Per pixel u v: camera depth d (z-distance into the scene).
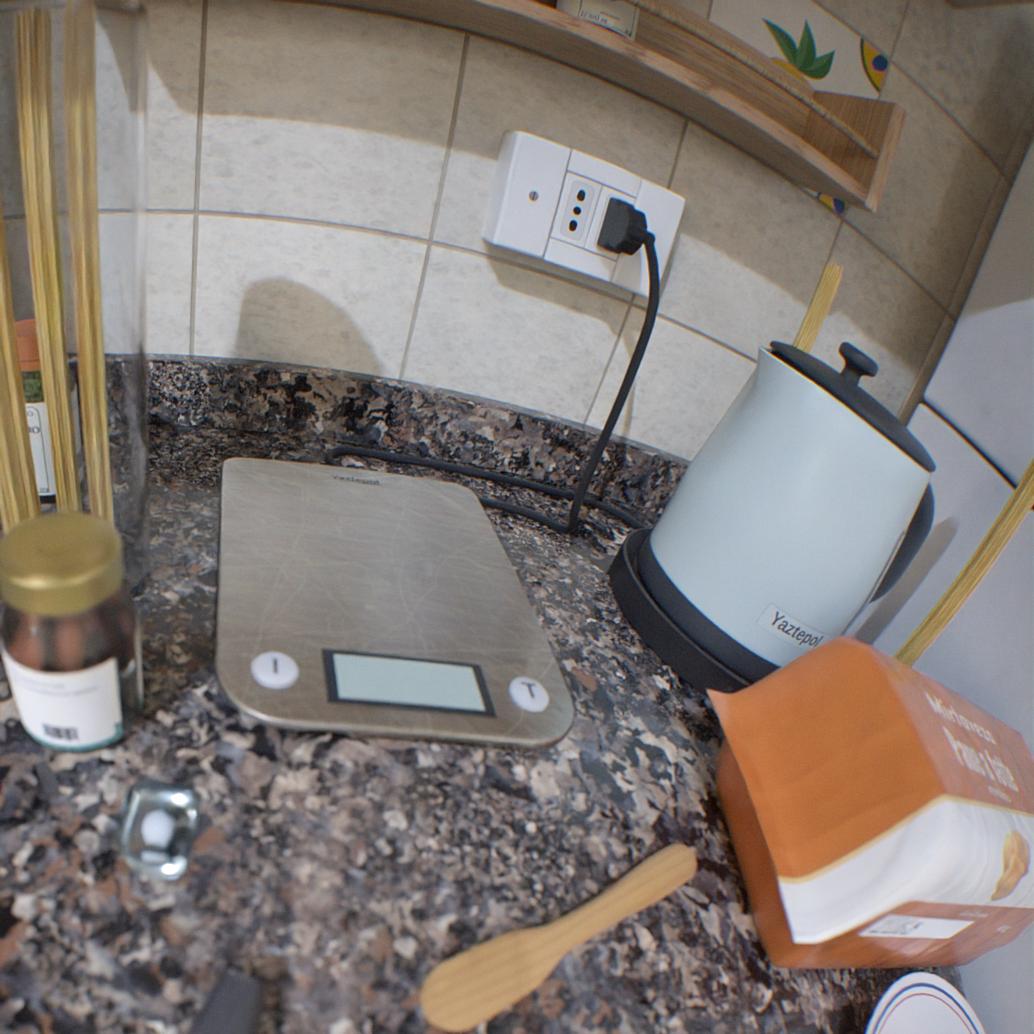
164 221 0.294
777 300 0.235
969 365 0.137
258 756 0.245
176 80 0.214
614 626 0.308
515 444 0.379
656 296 0.208
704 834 0.233
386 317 0.334
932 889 0.120
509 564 0.296
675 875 0.211
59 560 0.181
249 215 0.289
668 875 0.211
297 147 0.246
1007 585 0.161
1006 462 0.135
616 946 0.204
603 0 0.094
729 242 0.217
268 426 0.399
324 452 0.392
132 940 0.202
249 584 0.272
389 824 0.230
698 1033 0.184
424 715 0.233
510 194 0.230
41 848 0.219
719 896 0.216
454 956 0.202
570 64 0.157
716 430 0.236
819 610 0.217
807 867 0.165
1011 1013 0.150
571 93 0.175
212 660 0.272
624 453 0.363
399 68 0.192
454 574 0.286
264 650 0.248
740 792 0.216
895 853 0.131
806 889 0.162
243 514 0.304
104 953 0.199
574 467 0.384
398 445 0.398
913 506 0.159
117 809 0.229
